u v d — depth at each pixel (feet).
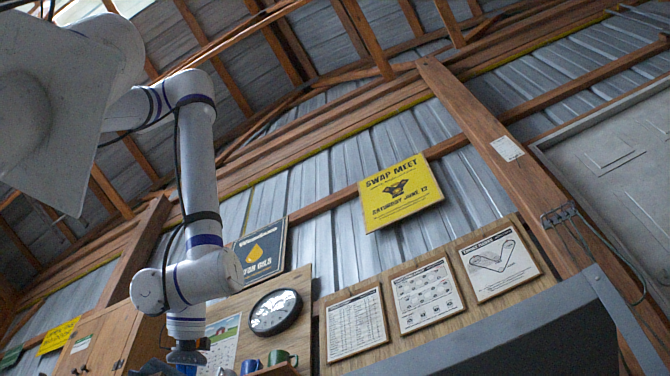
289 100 14.620
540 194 4.960
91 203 14.607
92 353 5.992
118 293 8.803
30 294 13.377
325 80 14.463
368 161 9.071
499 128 6.512
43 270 14.231
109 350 5.827
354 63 14.491
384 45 14.244
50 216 14.104
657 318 3.012
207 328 6.804
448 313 4.795
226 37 13.027
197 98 3.882
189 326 3.516
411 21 13.418
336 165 9.628
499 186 6.441
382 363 2.771
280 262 7.382
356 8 10.542
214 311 7.106
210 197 3.484
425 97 10.030
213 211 3.438
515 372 2.583
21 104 1.407
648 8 8.571
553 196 4.819
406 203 6.995
